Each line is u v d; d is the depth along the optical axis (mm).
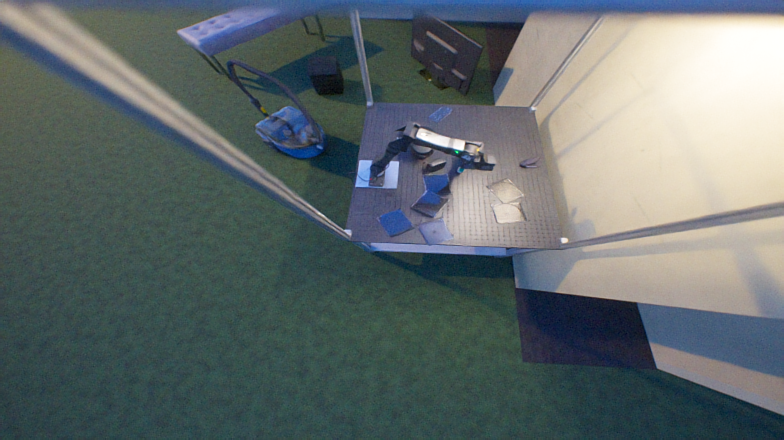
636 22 899
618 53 969
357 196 1173
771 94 543
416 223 1113
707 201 643
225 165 338
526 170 1238
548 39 1508
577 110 1186
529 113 1407
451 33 2033
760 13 121
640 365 1484
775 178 527
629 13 123
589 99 1110
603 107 1024
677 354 1374
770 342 1036
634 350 1518
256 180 381
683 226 593
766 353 1045
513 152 1286
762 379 1050
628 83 912
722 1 117
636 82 879
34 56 165
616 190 928
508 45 2843
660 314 1480
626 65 927
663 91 781
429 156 1255
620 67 954
